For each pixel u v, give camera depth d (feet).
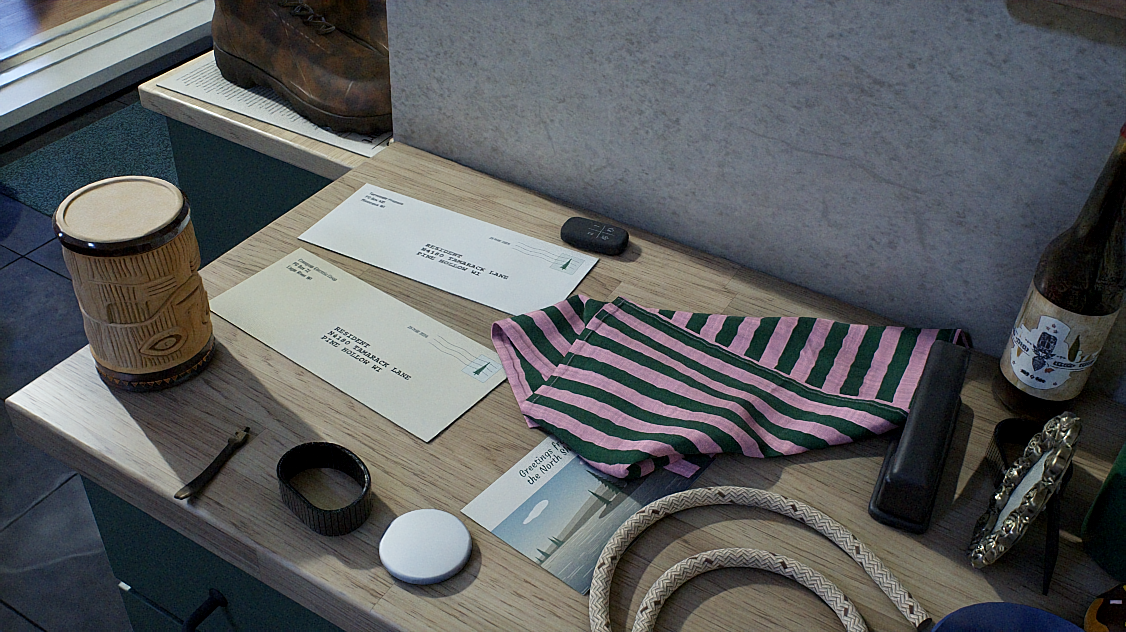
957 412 2.584
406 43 3.305
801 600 2.159
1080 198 2.480
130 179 2.478
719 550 2.203
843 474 2.439
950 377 2.436
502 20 3.071
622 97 2.996
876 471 2.451
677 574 2.150
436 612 2.097
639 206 3.167
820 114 2.712
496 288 2.920
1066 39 2.315
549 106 3.146
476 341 2.747
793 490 2.394
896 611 2.148
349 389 2.578
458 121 3.363
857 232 2.834
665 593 2.119
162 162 8.679
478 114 3.305
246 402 2.533
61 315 7.140
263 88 4.248
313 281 2.907
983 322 2.779
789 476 2.427
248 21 4.037
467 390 2.596
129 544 2.730
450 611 2.100
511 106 3.220
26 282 7.401
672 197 3.088
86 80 9.149
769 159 2.857
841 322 2.879
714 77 2.813
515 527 2.271
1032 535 2.320
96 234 2.306
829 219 2.857
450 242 3.082
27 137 8.936
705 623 2.106
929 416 2.355
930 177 2.646
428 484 2.358
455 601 2.120
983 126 2.511
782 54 2.680
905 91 2.565
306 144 3.938
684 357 2.709
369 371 2.634
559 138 3.189
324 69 3.940
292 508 2.268
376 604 2.105
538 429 2.508
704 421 2.449
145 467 2.357
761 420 2.537
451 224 3.154
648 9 2.809
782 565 2.184
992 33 2.390
